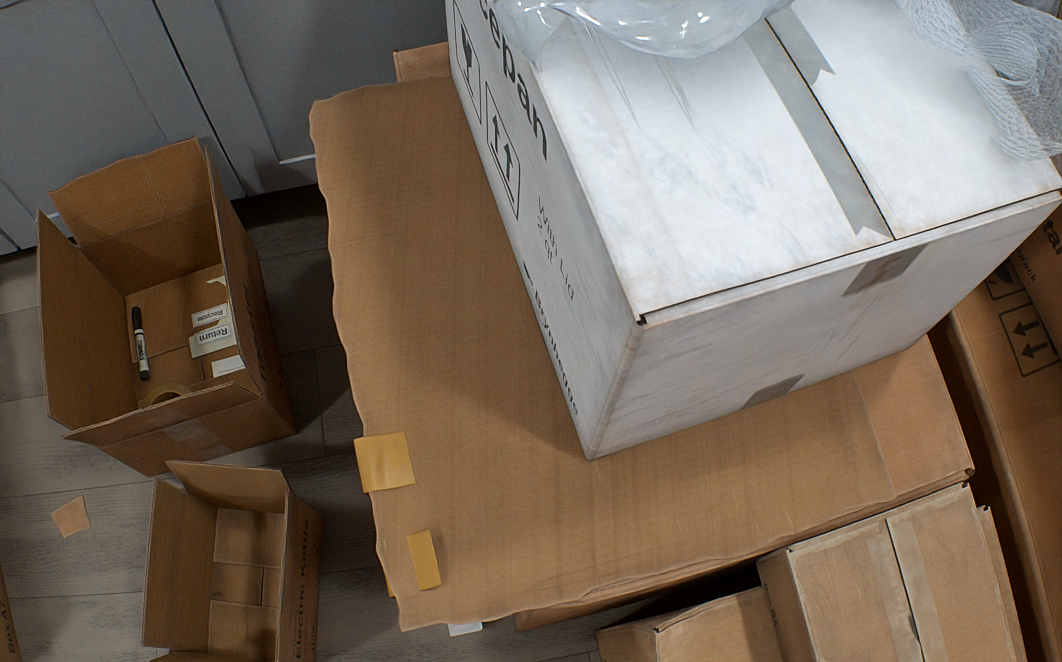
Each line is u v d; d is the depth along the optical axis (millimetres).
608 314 468
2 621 1033
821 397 715
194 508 1074
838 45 500
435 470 682
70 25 823
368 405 704
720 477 685
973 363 812
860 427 704
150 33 876
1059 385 804
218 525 1154
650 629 720
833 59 494
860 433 702
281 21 932
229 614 1100
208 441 1124
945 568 628
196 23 885
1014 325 828
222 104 1037
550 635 1115
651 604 1135
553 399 710
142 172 1073
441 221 776
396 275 753
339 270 754
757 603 710
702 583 1148
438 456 688
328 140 812
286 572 941
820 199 449
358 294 745
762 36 499
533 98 497
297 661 985
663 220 437
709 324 445
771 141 463
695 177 449
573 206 478
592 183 446
